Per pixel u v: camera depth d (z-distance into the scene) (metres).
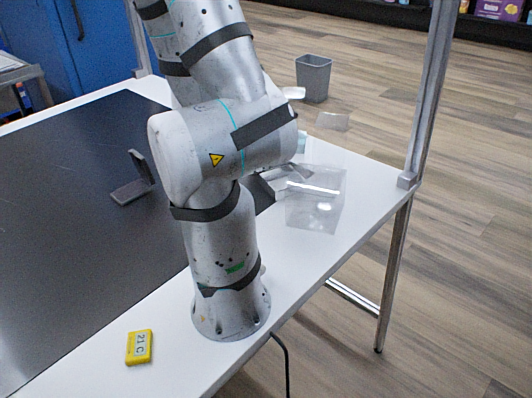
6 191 1.178
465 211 2.254
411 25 4.787
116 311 0.833
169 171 0.551
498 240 2.070
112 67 1.921
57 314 0.833
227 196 0.616
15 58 1.913
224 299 0.728
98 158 1.300
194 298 0.821
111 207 1.101
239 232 0.655
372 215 1.036
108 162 1.279
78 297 0.865
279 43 4.623
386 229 2.165
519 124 2.977
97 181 1.199
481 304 1.773
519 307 1.752
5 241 1.011
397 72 3.824
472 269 1.929
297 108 3.333
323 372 1.562
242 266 0.698
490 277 1.887
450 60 4.004
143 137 1.395
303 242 0.969
